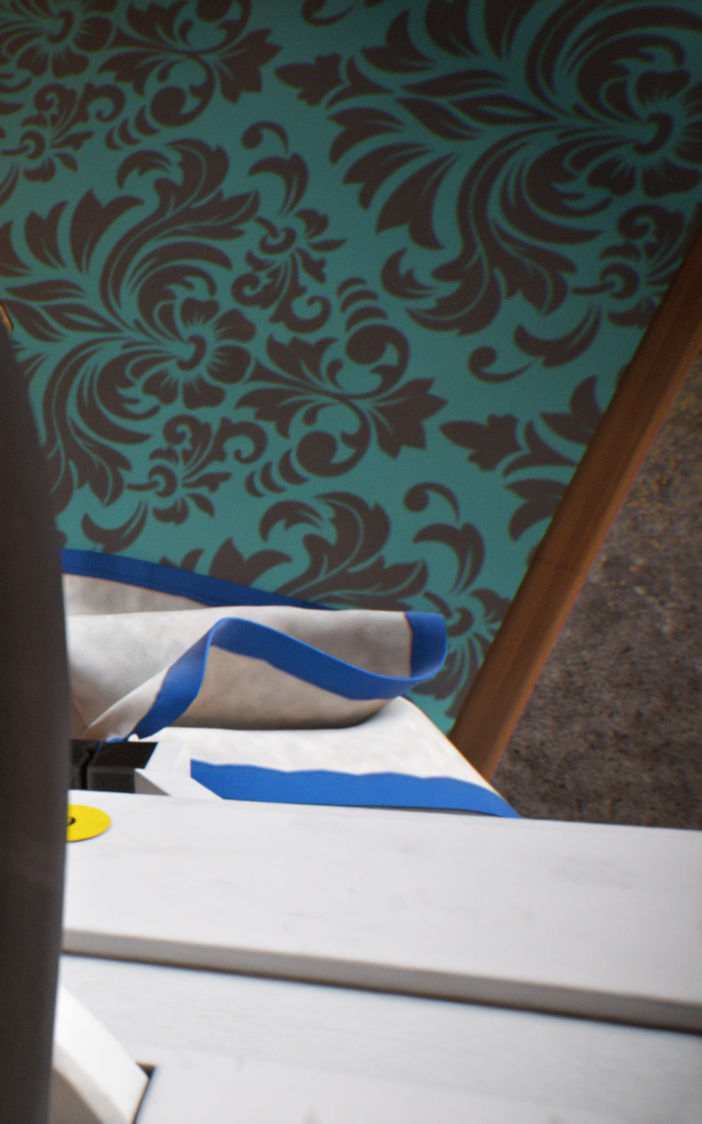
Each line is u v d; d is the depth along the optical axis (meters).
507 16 0.265
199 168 0.281
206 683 0.213
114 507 0.271
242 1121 0.070
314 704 0.215
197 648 0.188
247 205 0.275
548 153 0.255
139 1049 0.079
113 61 0.295
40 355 0.285
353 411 0.257
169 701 0.179
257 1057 0.081
